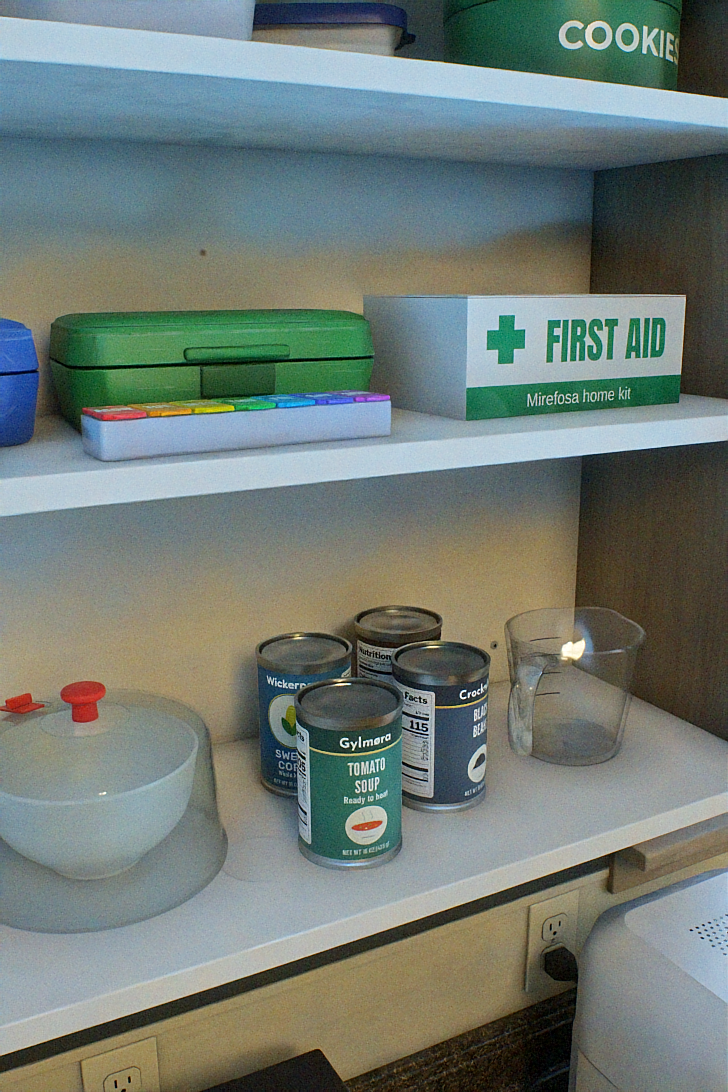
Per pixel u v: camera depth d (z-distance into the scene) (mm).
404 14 654
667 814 760
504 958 1123
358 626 842
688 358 864
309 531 877
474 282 901
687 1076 844
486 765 838
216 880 677
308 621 897
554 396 736
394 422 695
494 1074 1128
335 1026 1028
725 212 809
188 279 779
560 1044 1171
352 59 537
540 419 707
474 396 700
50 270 729
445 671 751
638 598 957
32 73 489
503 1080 1138
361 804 676
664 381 790
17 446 603
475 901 1082
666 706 941
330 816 680
